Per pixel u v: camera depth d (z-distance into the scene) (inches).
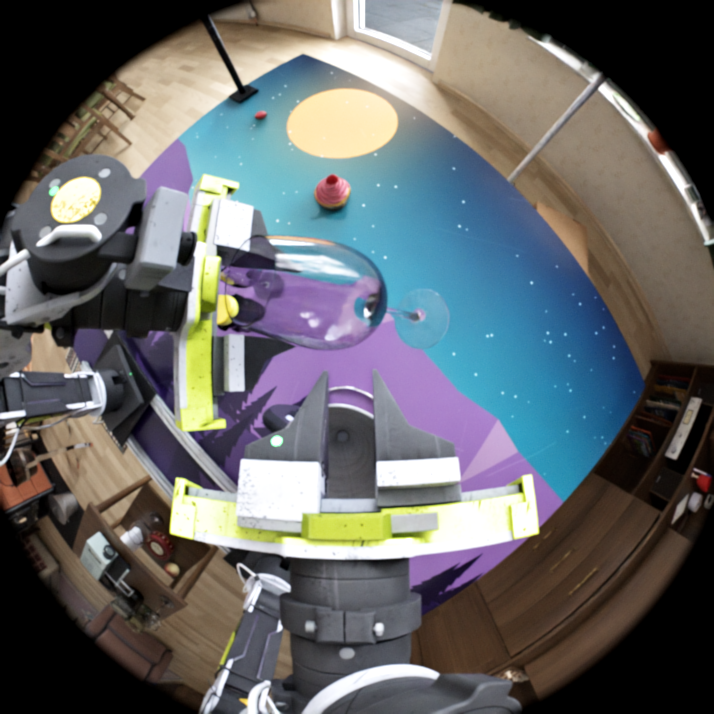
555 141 41.19
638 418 48.50
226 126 20.15
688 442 31.02
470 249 20.58
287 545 4.18
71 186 2.58
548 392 21.05
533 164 51.10
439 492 5.32
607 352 20.75
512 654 28.37
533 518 4.80
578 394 21.01
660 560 21.12
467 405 21.21
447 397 21.20
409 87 50.41
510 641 31.66
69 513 52.49
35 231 2.15
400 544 4.16
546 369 20.96
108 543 27.29
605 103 21.25
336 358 21.17
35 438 50.84
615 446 50.48
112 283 5.05
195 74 50.07
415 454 5.46
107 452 56.55
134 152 52.03
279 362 21.25
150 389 20.50
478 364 21.04
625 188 34.41
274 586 17.64
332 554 4.10
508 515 4.96
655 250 37.60
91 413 17.41
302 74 19.66
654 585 18.19
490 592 47.14
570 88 24.94
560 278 20.52
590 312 20.61
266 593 15.92
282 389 21.35
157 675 42.49
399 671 2.55
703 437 24.56
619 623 18.57
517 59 27.26
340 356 21.16
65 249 2.67
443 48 36.19
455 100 50.41
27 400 8.58
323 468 5.79
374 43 47.93
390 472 5.20
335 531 4.24
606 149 31.04
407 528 4.69
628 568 25.48
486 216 20.39
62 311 3.60
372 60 49.79
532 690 22.90
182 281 5.72
